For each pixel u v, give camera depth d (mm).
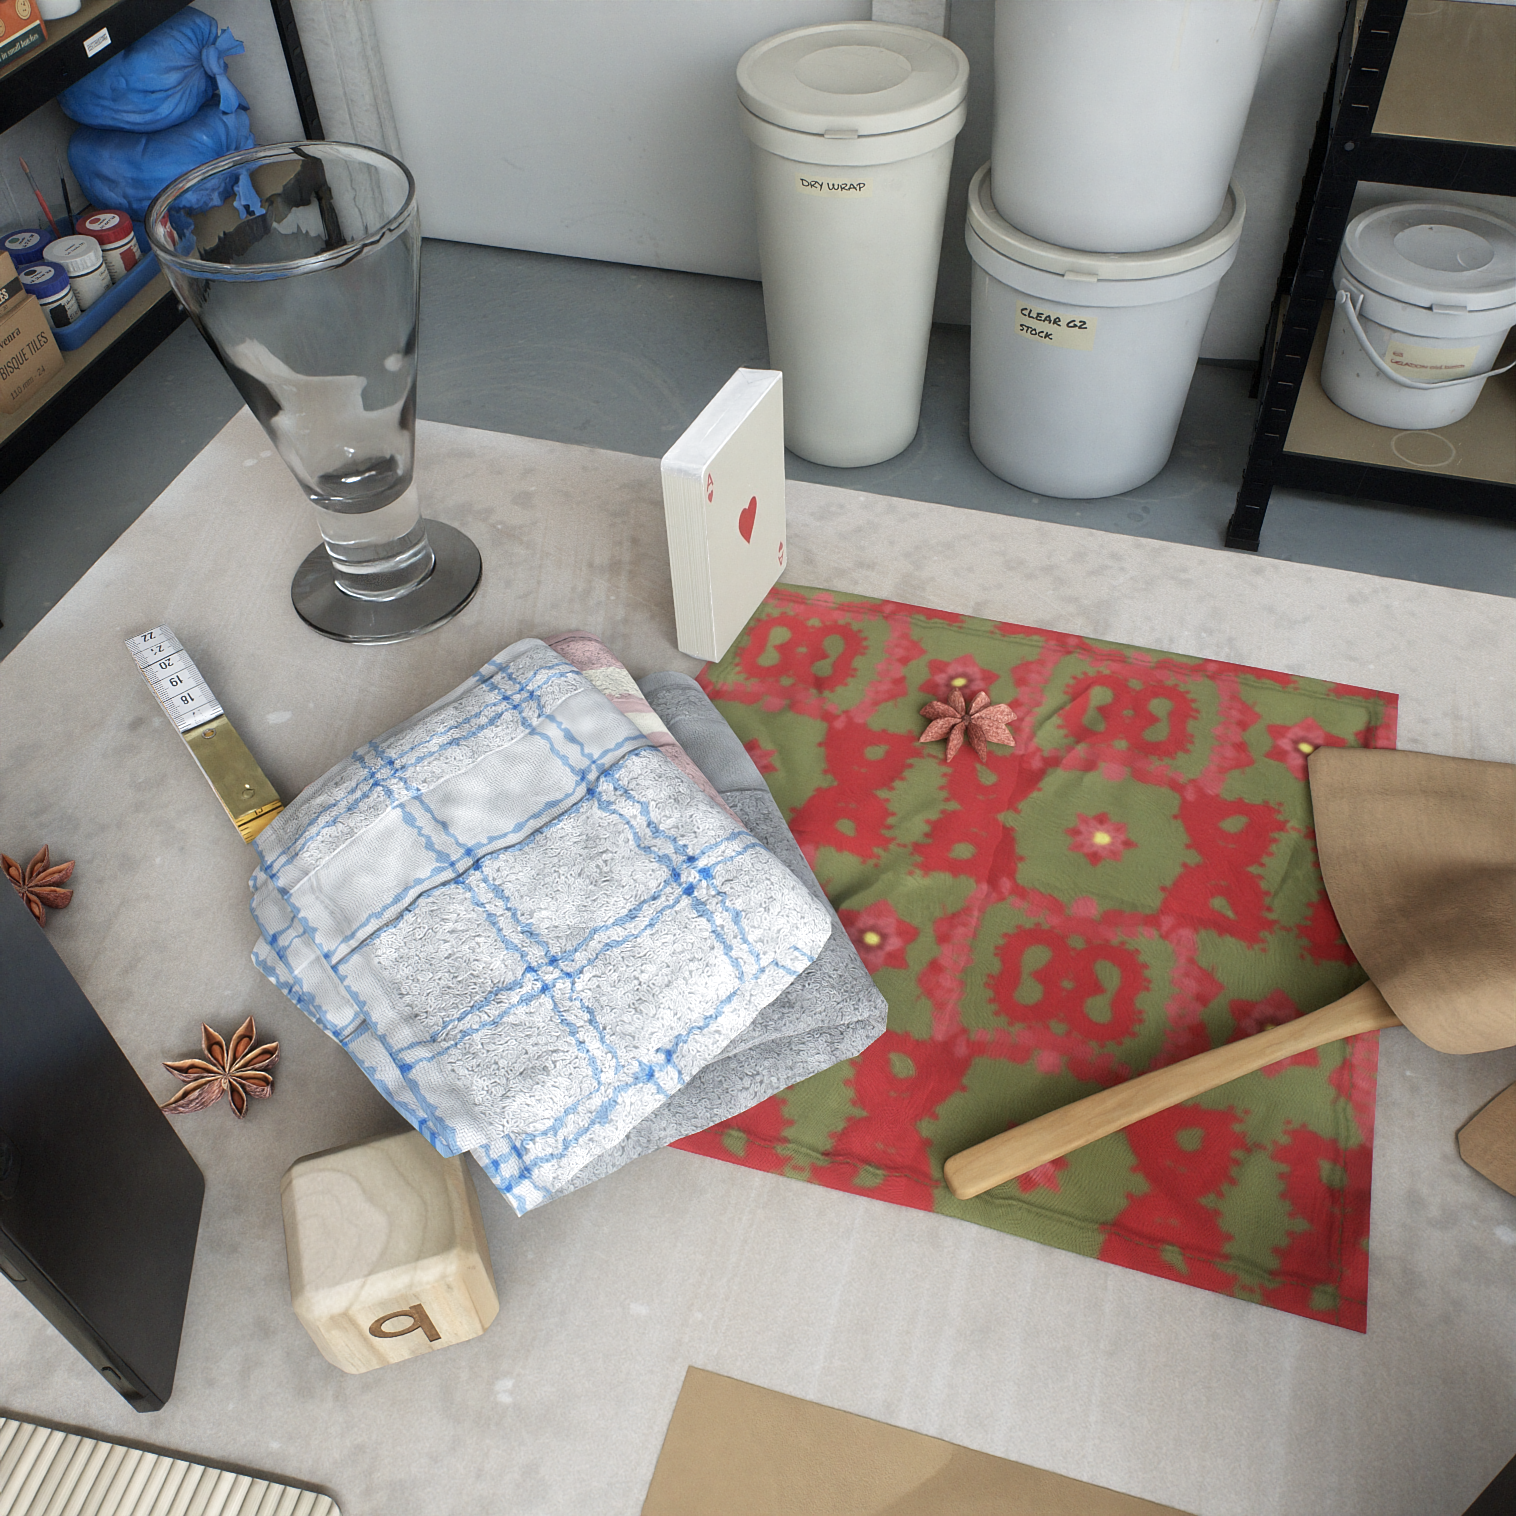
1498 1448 355
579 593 581
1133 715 524
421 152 2554
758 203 1937
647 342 2427
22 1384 378
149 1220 370
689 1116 415
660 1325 382
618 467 637
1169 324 1895
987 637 554
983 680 539
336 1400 372
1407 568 1979
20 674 560
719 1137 417
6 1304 392
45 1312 322
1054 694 533
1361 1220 394
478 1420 368
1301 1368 369
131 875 491
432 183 2592
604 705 461
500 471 638
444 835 437
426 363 2407
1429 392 1872
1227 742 514
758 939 403
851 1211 402
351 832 444
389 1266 349
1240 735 516
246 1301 390
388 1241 353
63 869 486
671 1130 414
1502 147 1564
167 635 545
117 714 544
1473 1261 386
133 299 2185
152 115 2202
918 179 1846
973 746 511
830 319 1978
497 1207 406
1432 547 2007
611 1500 354
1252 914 463
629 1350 378
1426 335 1802
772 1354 376
